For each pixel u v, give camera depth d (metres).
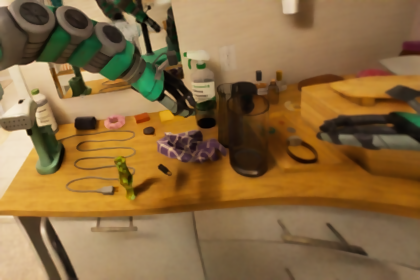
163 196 0.524
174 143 0.673
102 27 0.403
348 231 0.466
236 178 0.514
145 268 0.603
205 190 0.508
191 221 0.522
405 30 0.738
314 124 0.574
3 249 1.261
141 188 0.567
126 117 0.945
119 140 0.796
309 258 0.504
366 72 0.686
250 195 0.463
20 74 0.967
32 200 0.597
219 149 0.584
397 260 0.468
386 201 0.417
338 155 0.490
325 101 0.524
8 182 1.823
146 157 0.683
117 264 0.614
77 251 0.621
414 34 0.733
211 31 0.827
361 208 0.425
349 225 0.462
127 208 0.515
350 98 0.505
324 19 0.756
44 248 0.725
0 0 0.896
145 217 0.536
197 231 0.530
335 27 0.759
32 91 0.896
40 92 0.995
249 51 0.828
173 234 0.545
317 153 0.495
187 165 0.605
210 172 0.556
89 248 0.608
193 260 0.565
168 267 0.588
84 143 0.832
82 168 0.691
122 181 0.513
